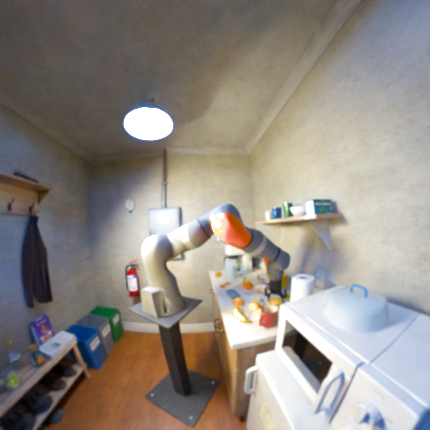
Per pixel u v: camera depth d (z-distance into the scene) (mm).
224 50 527
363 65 250
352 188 507
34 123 609
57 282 940
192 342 1419
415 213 229
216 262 1719
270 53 515
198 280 1686
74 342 692
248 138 1549
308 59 481
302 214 752
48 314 725
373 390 81
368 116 332
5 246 478
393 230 314
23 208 639
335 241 631
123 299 1576
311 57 459
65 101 618
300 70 579
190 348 1311
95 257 1575
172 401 620
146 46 448
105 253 1594
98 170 1644
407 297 225
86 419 326
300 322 339
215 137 1530
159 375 887
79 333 953
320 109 585
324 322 298
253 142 1586
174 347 717
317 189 753
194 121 1231
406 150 228
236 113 1131
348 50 269
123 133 1245
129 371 867
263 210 1550
